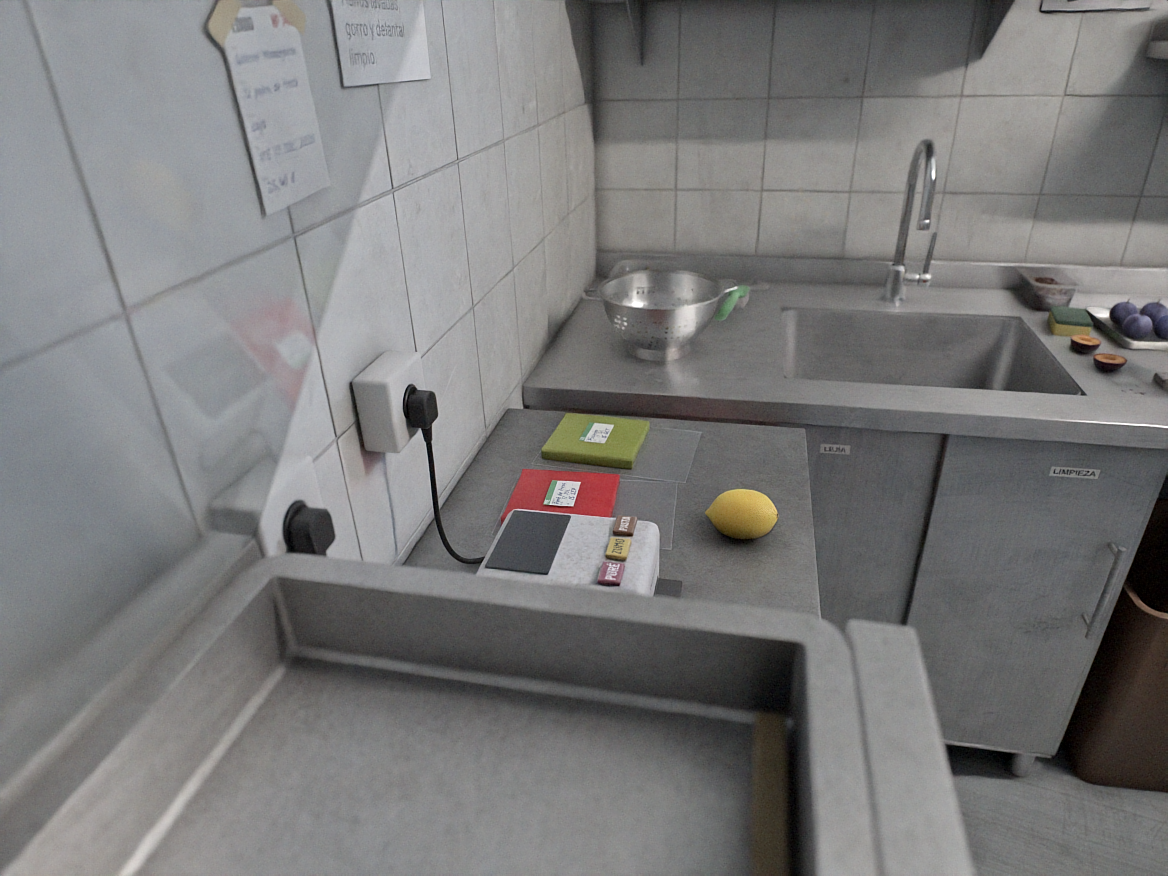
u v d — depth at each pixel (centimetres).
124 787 39.5
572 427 117.9
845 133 169.6
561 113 150.5
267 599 50.9
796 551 91.9
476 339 112.8
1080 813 155.9
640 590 71.1
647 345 142.9
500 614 48.4
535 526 79.6
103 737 39.4
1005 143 163.8
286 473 60.6
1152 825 152.8
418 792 43.7
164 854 40.7
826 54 163.2
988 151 165.2
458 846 40.7
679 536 95.3
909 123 166.0
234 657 47.8
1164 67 151.3
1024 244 172.4
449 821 42.0
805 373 176.2
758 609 46.6
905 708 39.5
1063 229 169.2
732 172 178.7
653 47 169.7
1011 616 141.2
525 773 44.6
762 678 46.2
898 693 40.4
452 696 50.0
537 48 131.5
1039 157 163.6
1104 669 152.1
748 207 181.7
